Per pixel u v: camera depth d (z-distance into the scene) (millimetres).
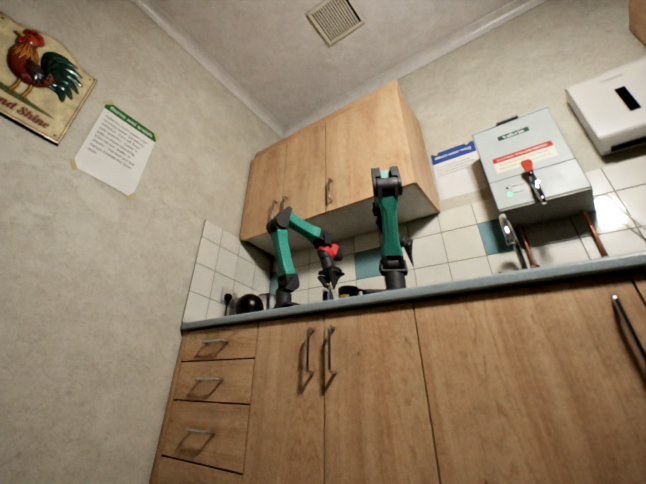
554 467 639
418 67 2229
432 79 2104
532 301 782
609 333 677
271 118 2782
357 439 883
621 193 1219
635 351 643
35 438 1078
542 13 1811
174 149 1922
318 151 1977
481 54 1947
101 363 1290
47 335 1189
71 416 1166
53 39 1554
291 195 1944
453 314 877
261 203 2100
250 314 1328
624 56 1441
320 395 1005
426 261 1566
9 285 1153
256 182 2253
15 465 1024
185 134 2027
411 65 2260
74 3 1724
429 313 916
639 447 587
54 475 1084
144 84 1908
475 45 2009
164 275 1615
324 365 1043
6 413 1045
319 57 2301
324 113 2662
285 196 1935
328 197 1689
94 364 1271
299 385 1066
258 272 2112
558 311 744
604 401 638
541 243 1305
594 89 1345
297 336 1159
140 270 1531
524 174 1302
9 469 1011
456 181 1669
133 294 1471
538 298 778
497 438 710
